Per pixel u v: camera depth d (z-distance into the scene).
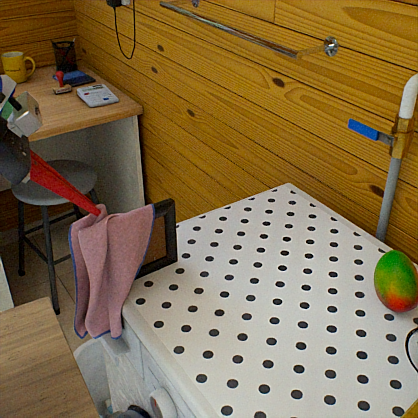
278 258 0.898
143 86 1.741
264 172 1.304
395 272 0.753
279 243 0.933
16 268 2.223
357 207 1.065
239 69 1.261
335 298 0.815
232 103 1.330
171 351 0.730
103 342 0.872
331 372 0.698
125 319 0.825
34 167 0.698
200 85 1.434
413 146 0.904
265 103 1.216
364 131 0.895
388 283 0.757
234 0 1.197
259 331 0.760
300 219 0.994
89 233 0.768
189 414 0.690
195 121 1.518
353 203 1.072
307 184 1.177
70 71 2.027
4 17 1.933
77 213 2.199
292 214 1.009
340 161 1.066
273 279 0.853
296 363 0.711
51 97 1.820
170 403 0.729
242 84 1.269
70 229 0.793
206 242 0.937
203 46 1.363
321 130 1.085
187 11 1.203
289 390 0.675
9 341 0.798
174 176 1.751
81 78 1.944
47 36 2.047
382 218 0.960
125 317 0.810
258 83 1.215
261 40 1.011
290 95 1.134
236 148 1.378
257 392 0.673
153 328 0.766
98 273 0.787
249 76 1.236
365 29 0.915
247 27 1.187
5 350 0.783
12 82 0.644
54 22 2.038
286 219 0.995
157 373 0.756
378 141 0.966
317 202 1.046
